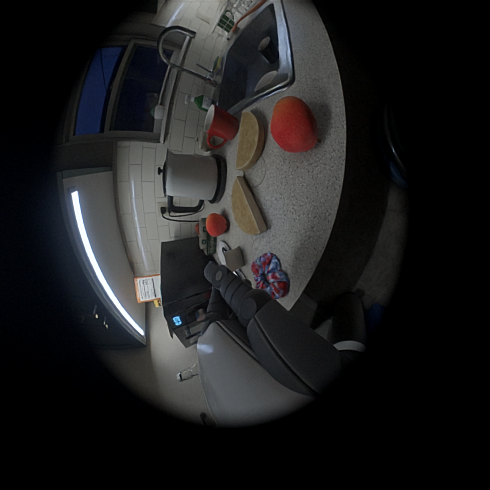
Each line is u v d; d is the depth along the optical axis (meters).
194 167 0.286
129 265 0.367
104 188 0.209
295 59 0.092
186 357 0.251
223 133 0.264
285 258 0.160
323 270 0.558
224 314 0.062
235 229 0.299
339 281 0.406
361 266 0.266
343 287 0.360
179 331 0.212
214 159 0.340
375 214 0.215
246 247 0.257
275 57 0.232
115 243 0.268
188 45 0.264
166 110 0.342
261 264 0.201
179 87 0.349
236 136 0.283
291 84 0.118
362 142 0.265
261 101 0.190
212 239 0.403
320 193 0.110
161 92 0.342
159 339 0.281
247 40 0.231
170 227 0.518
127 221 0.351
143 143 0.335
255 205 0.221
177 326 0.201
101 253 0.159
